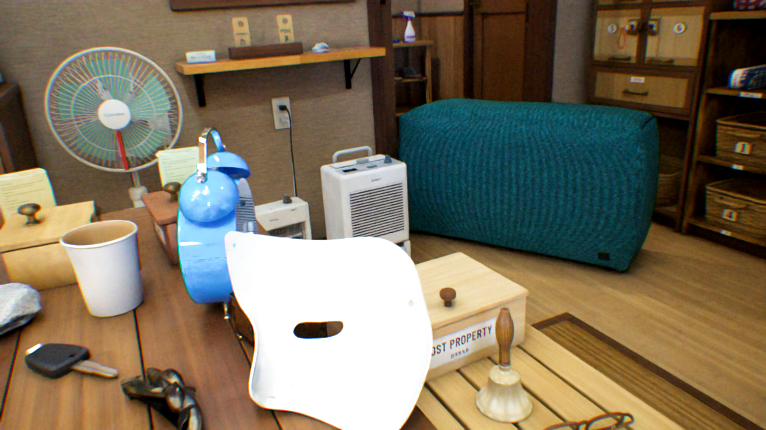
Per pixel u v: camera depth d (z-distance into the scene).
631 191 1.936
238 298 0.408
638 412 0.789
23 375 0.450
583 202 2.048
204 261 0.467
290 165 2.219
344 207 1.912
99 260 0.504
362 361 0.402
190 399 0.380
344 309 0.427
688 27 2.189
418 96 4.203
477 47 3.548
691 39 2.188
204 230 0.466
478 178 2.264
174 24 1.890
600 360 1.601
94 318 0.530
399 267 0.412
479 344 0.912
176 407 0.376
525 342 0.965
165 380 0.396
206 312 0.528
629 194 1.942
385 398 0.372
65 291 0.588
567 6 2.600
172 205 0.654
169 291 0.574
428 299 0.917
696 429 1.333
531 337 0.978
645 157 1.902
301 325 0.431
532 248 2.235
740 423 1.342
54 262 0.589
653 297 1.913
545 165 2.087
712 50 2.124
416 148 2.384
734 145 2.171
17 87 1.689
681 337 1.684
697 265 2.116
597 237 2.062
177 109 1.971
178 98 1.656
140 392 0.398
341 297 0.432
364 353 0.405
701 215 2.377
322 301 0.434
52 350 0.463
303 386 0.392
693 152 2.270
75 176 1.890
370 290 0.421
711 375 1.513
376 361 0.397
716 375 1.512
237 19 1.868
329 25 2.126
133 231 0.524
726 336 1.677
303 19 2.076
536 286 2.033
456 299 0.912
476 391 0.850
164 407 0.383
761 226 2.116
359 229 1.963
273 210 1.873
